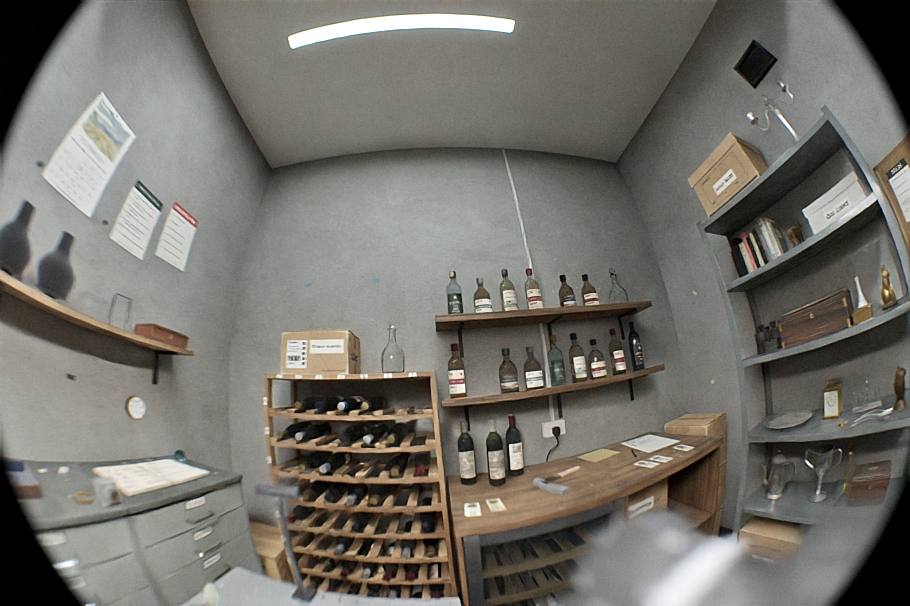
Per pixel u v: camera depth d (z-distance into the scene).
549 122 1.653
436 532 0.868
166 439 0.659
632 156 1.769
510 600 0.601
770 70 0.368
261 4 0.554
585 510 0.689
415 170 1.773
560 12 0.841
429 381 1.357
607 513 0.756
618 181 1.929
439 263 1.561
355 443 0.969
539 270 1.595
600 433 1.317
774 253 0.659
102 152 0.293
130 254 0.567
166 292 0.805
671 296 1.588
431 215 1.660
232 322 1.347
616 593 0.091
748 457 0.792
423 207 1.675
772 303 0.777
